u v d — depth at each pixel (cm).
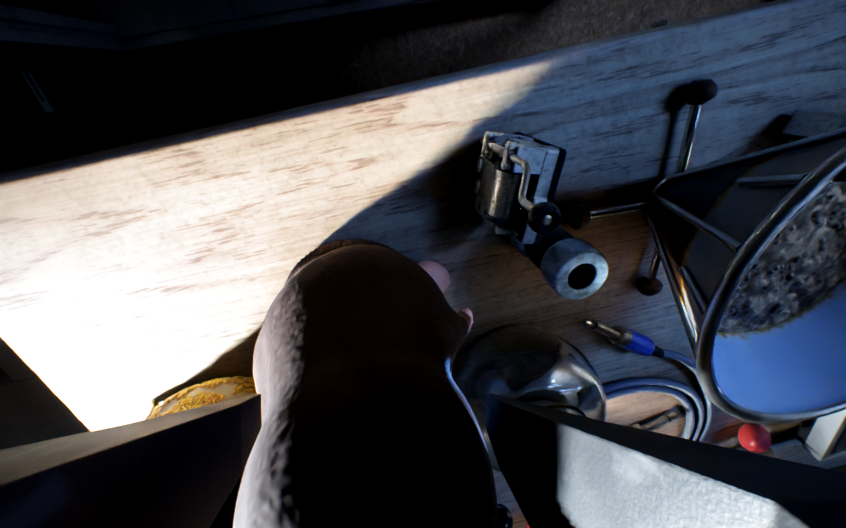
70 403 21.9
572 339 25.4
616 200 20.8
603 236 21.8
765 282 15.9
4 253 17.4
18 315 18.9
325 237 19.3
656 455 5.2
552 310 23.9
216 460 8.0
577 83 17.5
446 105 17.1
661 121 19.0
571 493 6.9
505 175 15.1
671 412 30.1
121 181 16.7
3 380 57.9
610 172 19.9
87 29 55.7
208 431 7.7
